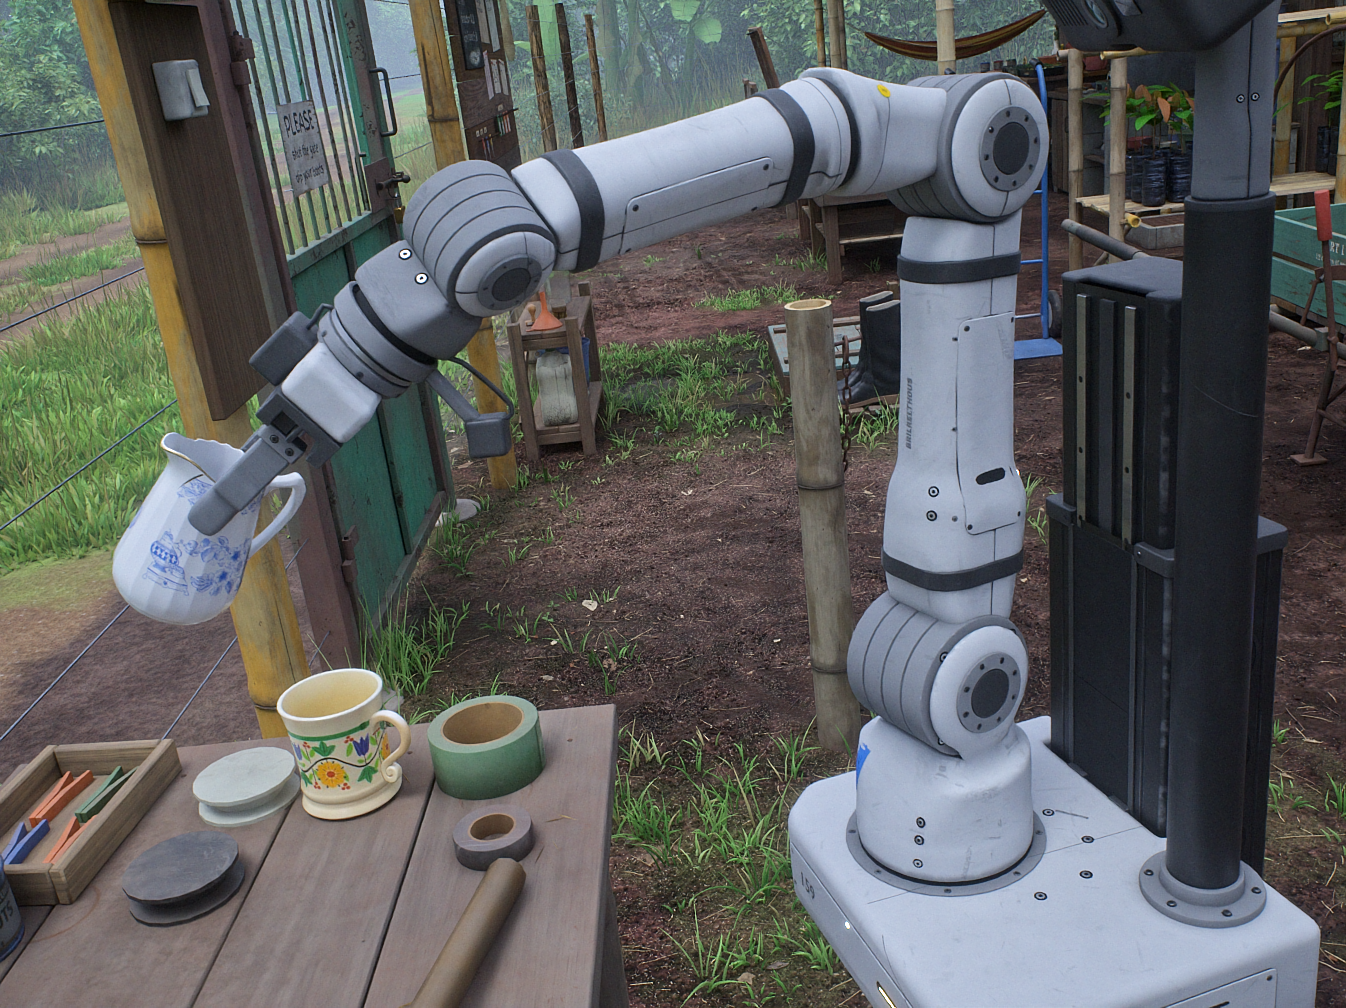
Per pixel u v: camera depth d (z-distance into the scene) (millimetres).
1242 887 937
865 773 1045
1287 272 3466
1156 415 931
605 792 1082
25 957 961
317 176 3029
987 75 841
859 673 1003
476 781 1087
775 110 777
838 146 791
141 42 1577
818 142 785
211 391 1709
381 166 3660
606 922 1208
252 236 2566
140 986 914
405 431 3739
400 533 3556
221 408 1717
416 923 946
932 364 905
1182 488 844
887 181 832
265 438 711
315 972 907
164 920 977
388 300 707
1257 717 1027
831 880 1033
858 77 806
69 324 8951
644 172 732
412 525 3704
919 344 909
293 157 2858
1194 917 925
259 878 1022
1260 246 769
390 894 982
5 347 8023
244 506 728
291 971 911
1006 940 934
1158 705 997
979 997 884
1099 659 1062
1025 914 958
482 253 682
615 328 6614
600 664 2888
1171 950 906
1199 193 775
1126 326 935
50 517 4497
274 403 695
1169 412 922
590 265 748
